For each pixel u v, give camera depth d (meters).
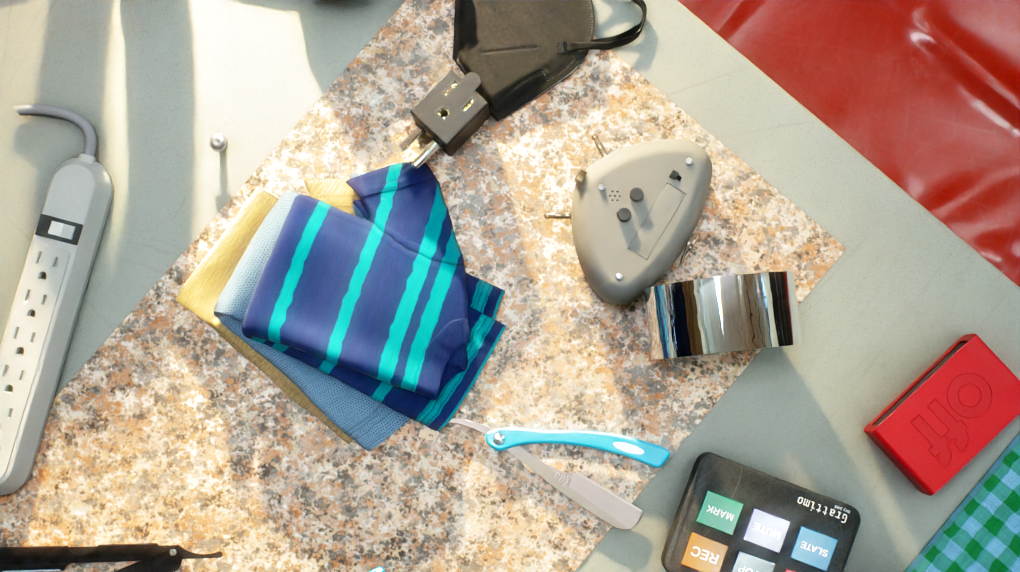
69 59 0.925
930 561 0.890
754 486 0.876
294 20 0.926
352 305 0.876
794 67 1.667
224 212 0.914
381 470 0.898
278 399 0.903
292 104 0.921
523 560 0.893
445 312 0.887
